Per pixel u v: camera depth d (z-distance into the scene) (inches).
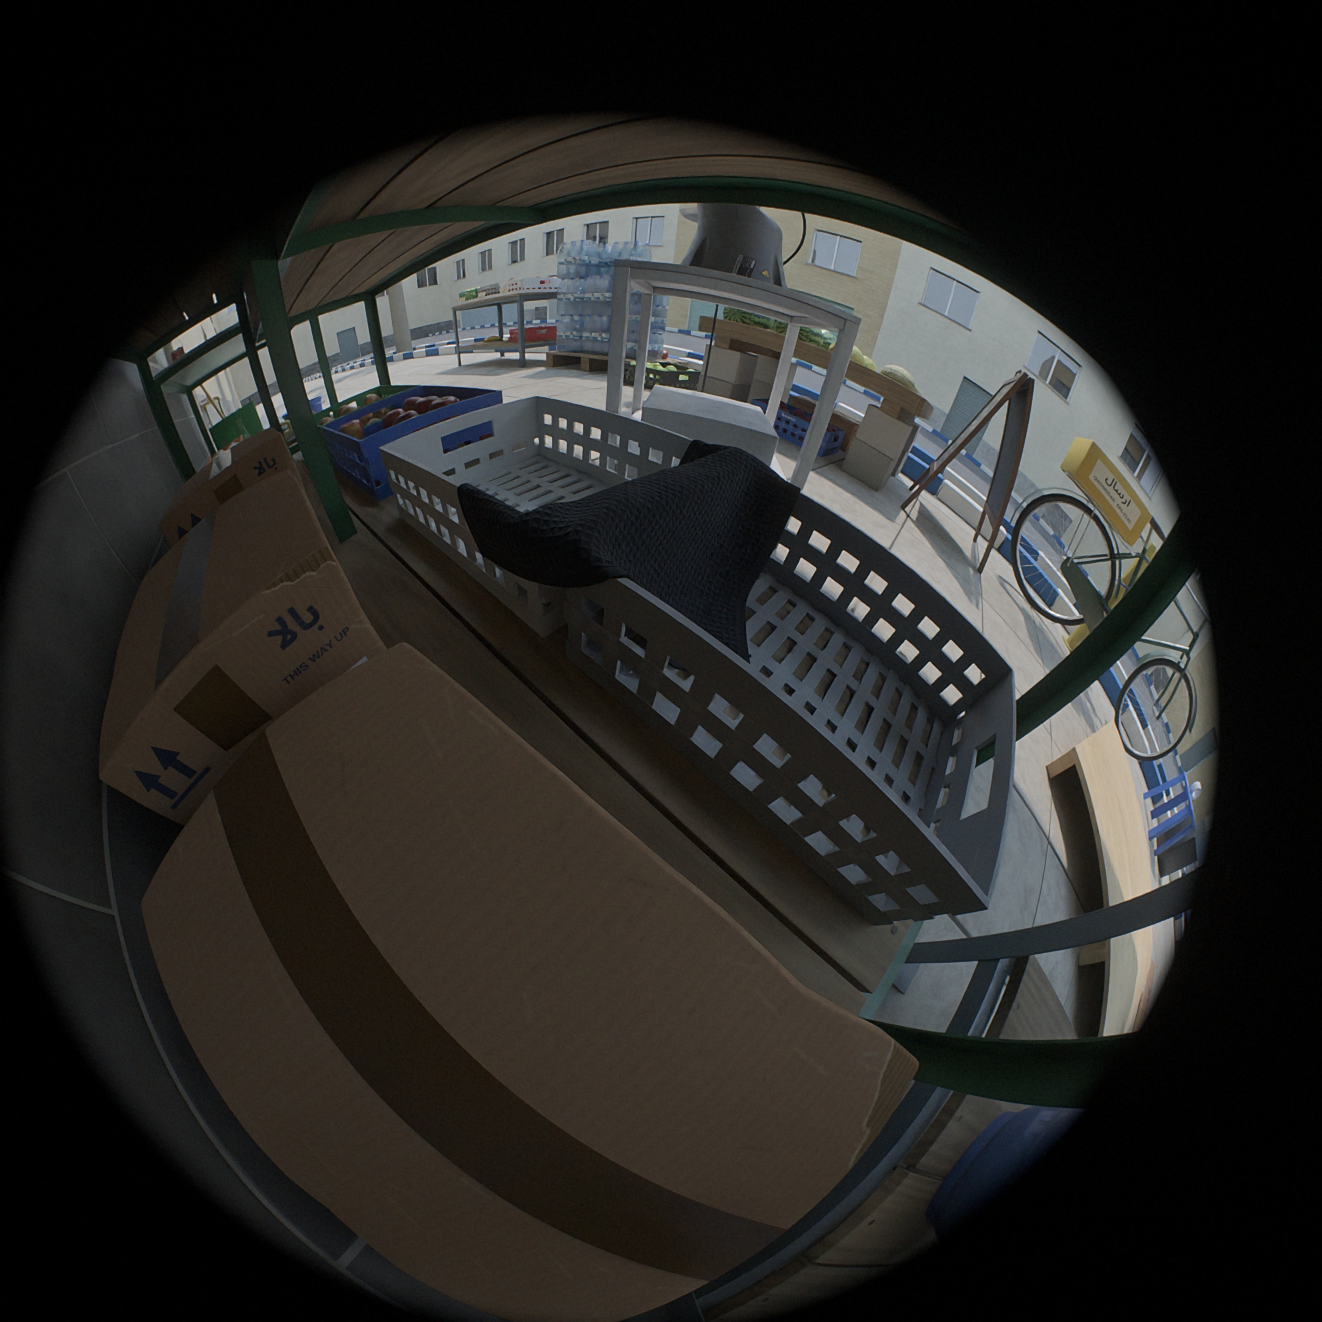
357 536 19.22
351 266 8.01
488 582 15.85
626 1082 3.49
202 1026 2.52
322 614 7.71
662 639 9.77
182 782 6.14
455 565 17.40
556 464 22.91
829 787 8.35
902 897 8.13
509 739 5.78
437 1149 2.61
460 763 5.52
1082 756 15.88
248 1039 2.80
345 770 5.33
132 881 4.70
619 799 12.25
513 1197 2.25
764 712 8.63
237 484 12.40
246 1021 2.98
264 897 4.14
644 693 12.34
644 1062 3.64
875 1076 3.12
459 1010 3.88
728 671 8.70
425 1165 2.40
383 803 5.15
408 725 5.84
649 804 12.21
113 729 3.91
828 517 13.18
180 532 10.69
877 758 13.03
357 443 17.02
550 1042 3.76
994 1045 3.04
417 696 6.21
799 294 9.81
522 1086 3.40
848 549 13.48
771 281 11.36
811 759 8.31
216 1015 2.79
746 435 23.16
